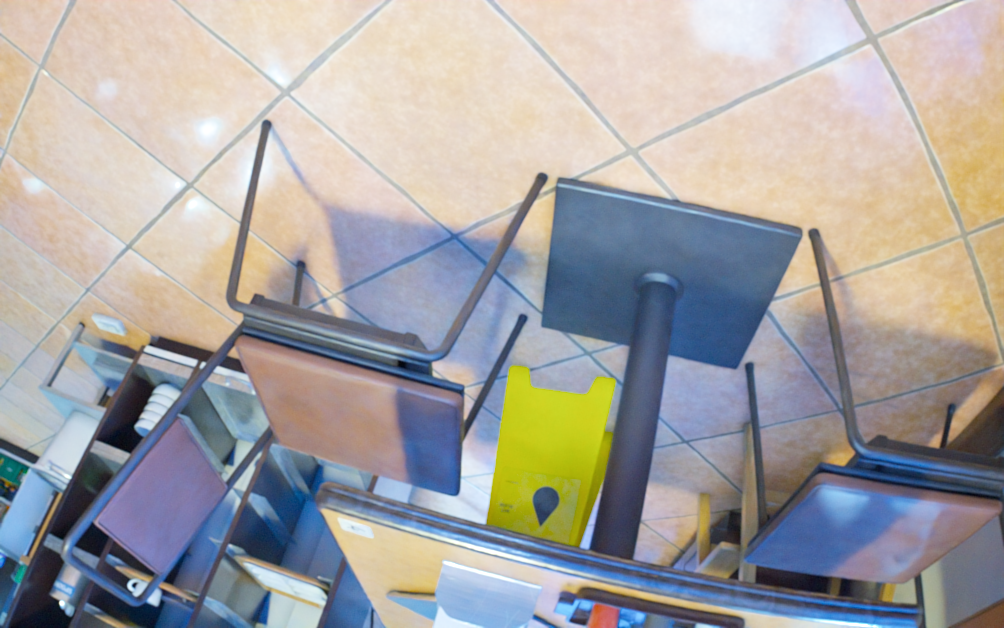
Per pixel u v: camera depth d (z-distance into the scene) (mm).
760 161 1127
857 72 931
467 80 1199
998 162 921
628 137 1185
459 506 2791
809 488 984
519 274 1561
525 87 1173
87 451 2109
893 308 1265
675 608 741
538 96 1180
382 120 1331
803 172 1110
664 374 1281
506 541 774
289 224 1676
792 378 1540
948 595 1305
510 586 819
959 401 1396
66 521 2033
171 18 1275
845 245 1194
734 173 1166
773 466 1863
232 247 1829
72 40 1394
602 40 1056
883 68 906
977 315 1184
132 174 1713
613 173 1258
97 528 2204
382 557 920
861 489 940
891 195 1072
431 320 1808
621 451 1187
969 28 784
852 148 1036
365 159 1430
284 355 1145
